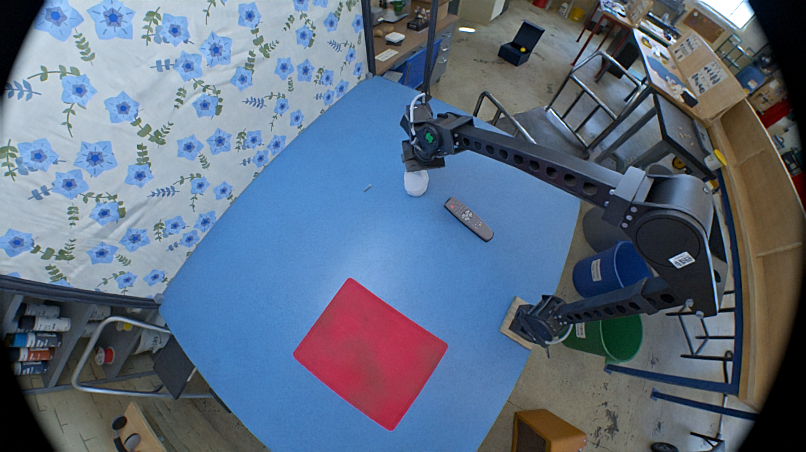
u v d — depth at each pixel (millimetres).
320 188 777
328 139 869
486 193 768
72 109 222
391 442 472
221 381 517
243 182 758
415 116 473
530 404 1105
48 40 135
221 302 614
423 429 486
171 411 879
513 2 3702
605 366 1149
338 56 804
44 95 167
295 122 829
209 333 573
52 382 395
